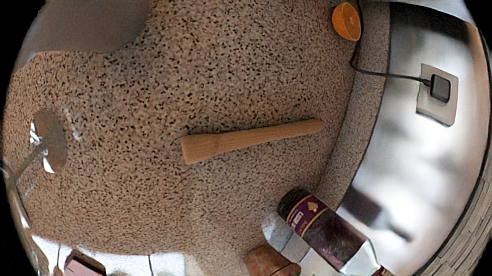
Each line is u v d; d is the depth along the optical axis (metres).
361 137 0.271
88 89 0.081
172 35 0.108
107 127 0.106
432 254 0.099
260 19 0.142
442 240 0.091
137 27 0.074
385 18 0.182
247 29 0.141
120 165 0.125
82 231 0.103
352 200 0.287
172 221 0.183
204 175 0.185
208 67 0.140
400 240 0.176
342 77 0.255
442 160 0.131
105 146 0.109
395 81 0.209
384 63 0.215
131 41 0.090
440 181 0.130
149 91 0.119
